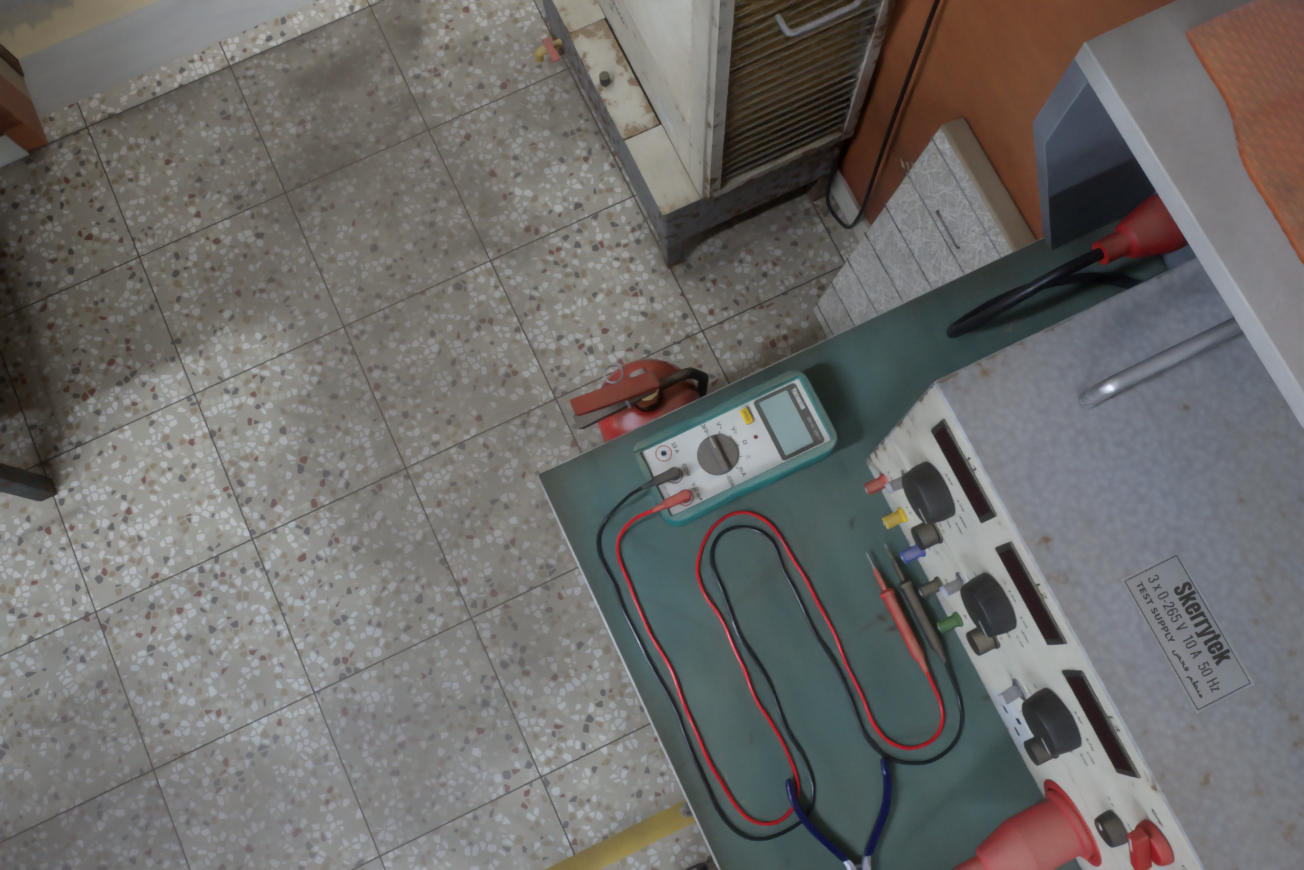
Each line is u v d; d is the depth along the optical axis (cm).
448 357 194.8
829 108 165.4
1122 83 64.0
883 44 152.4
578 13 181.1
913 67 141.7
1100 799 81.7
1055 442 74.0
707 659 100.8
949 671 99.7
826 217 199.1
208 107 205.5
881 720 99.5
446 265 198.3
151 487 190.8
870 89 163.7
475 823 178.5
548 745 180.8
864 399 105.6
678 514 99.1
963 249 144.0
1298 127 62.3
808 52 142.0
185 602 186.6
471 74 206.1
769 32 132.8
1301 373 60.3
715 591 102.1
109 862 178.1
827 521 103.3
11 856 178.6
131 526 189.4
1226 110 63.6
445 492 189.8
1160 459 73.6
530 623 185.0
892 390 105.8
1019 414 74.4
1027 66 120.0
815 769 98.7
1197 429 74.0
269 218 200.7
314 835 178.5
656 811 178.4
